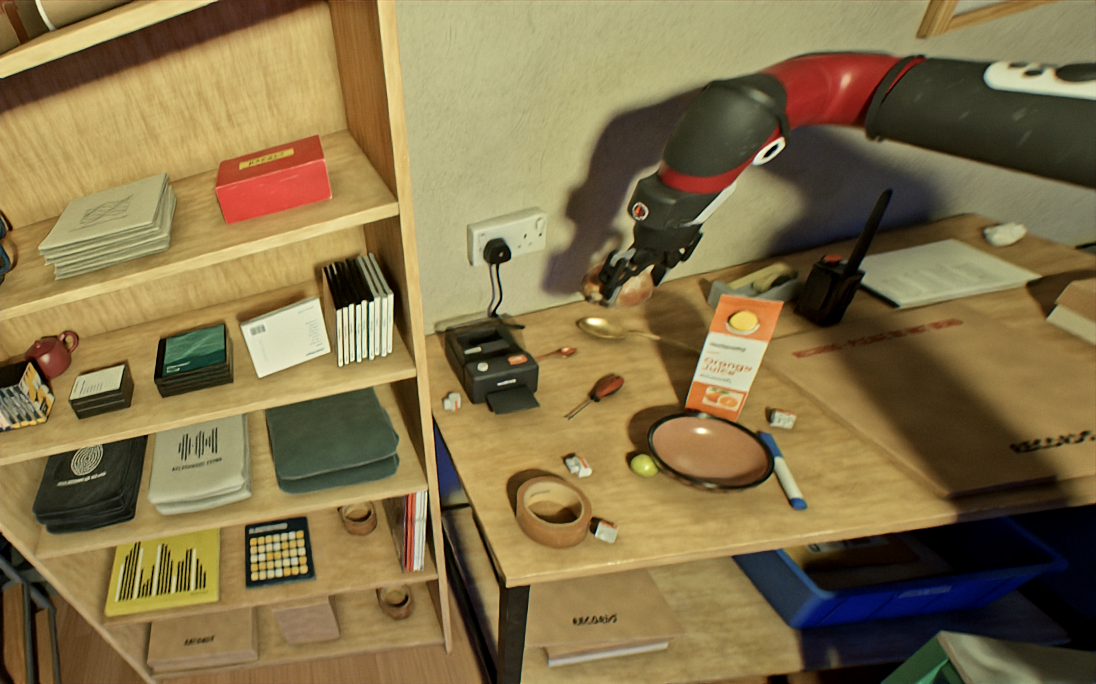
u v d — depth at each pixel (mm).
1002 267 946
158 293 1182
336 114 951
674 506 806
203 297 1189
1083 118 474
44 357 1124
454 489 1658
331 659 1596
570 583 1289
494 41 905
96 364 1150
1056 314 846
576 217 1102
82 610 1348
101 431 969
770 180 1055
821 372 889
